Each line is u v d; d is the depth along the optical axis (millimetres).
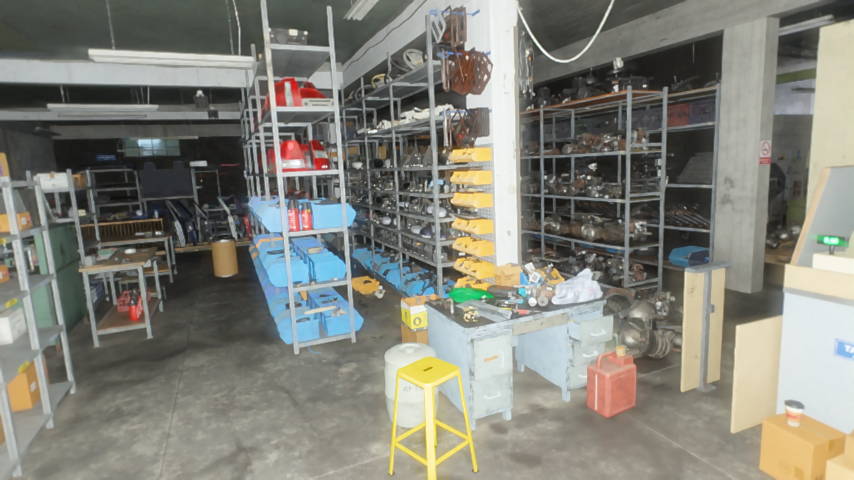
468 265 4561
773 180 10293
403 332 4147
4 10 4898
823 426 2474
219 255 8079
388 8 5808
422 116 4845
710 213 6667
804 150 11068
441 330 3335
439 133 10979
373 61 6970
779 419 2557
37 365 3318
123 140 14738
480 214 4493
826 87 4033
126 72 7324
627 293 4829
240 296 6795
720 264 3388
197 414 3495
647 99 6843
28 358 3132
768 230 10139
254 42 6856
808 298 2568
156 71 7486
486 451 2880
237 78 7981
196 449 3049
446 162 5004
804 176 11822
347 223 4660
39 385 3337
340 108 8384
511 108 4195
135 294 5434
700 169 6552
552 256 7388
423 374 2541
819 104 4093
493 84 4091
